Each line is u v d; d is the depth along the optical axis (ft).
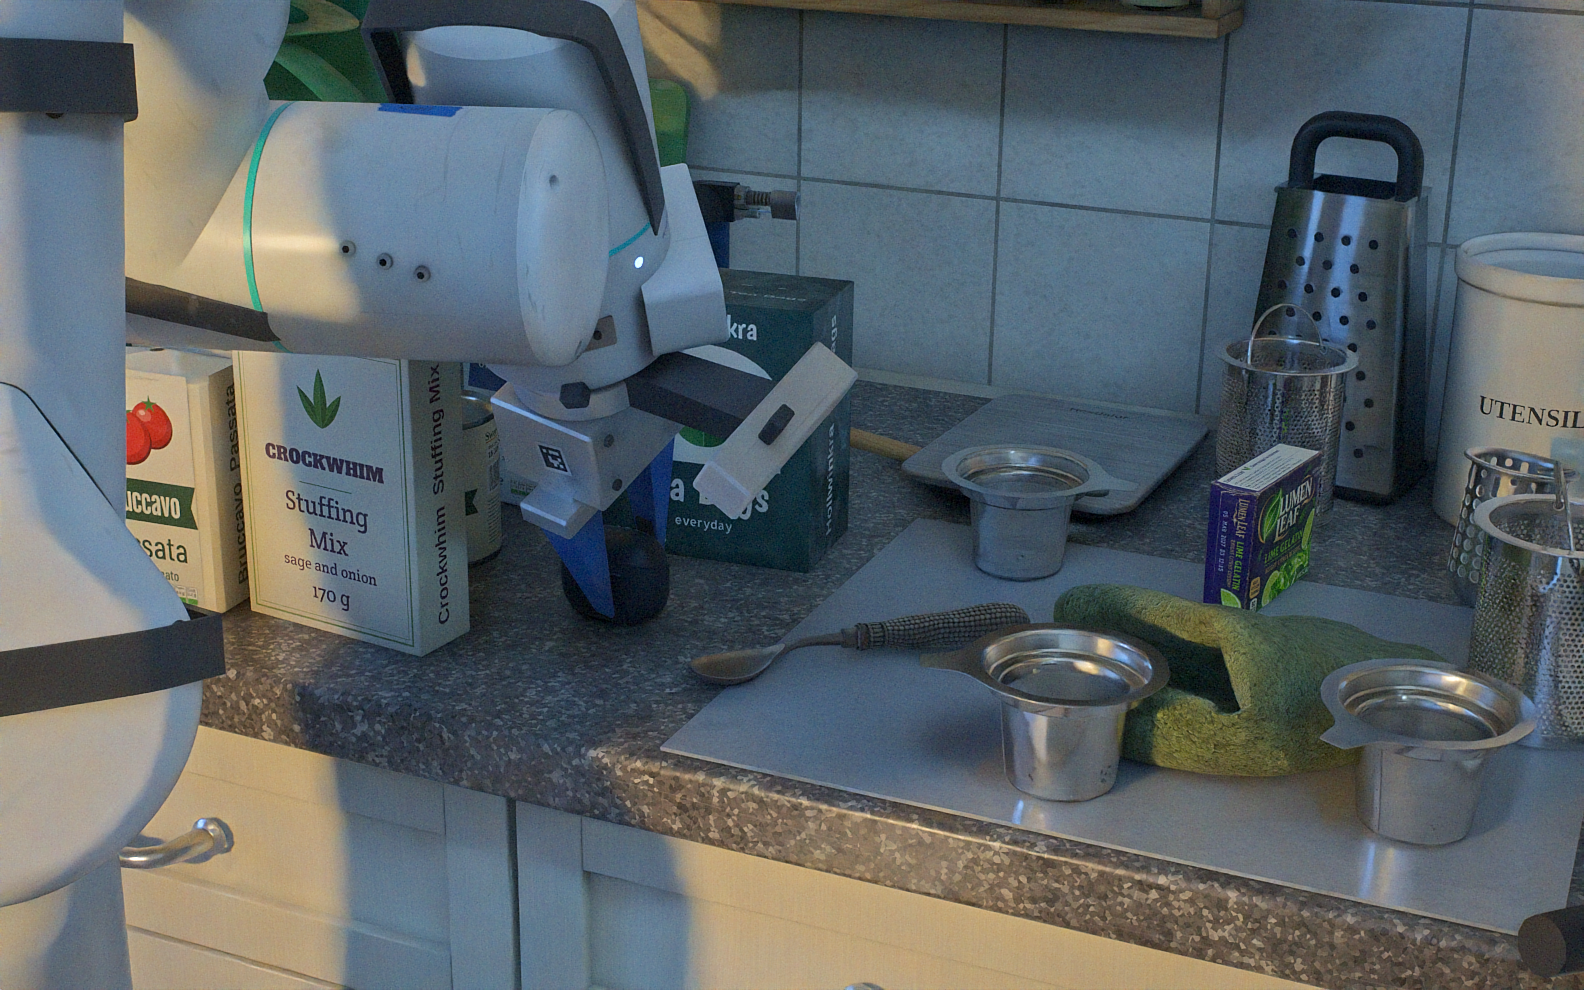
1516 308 3.983
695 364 3.216
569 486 3.348
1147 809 3.067
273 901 3.726
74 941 2.319
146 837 3.820
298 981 3.737
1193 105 4.602
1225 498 3.674
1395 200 4.179
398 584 3.525
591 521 3.441
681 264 3.118
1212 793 3.116
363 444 3.476
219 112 2.537
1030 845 2.986
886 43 4.844
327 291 2.667
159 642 2.009
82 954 2.335
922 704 3.387
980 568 3.922
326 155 2.658
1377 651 3.373
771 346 3.804
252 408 3.579
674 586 3.857
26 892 2.013
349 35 4.311
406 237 2.622
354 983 3.683
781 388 3.148
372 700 3.396
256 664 3.511
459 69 2.776
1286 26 4.473
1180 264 4.719
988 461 3.999
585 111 2.843
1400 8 4.370
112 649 1.980
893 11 4.562
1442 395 4.570
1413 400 4.395
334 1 4.658
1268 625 3.157
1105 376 4.869
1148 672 3.097
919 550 4.021
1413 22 4.367
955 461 3.931
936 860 3.047
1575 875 2.920
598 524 3.465
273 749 3.596
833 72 4.917
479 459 3.875
